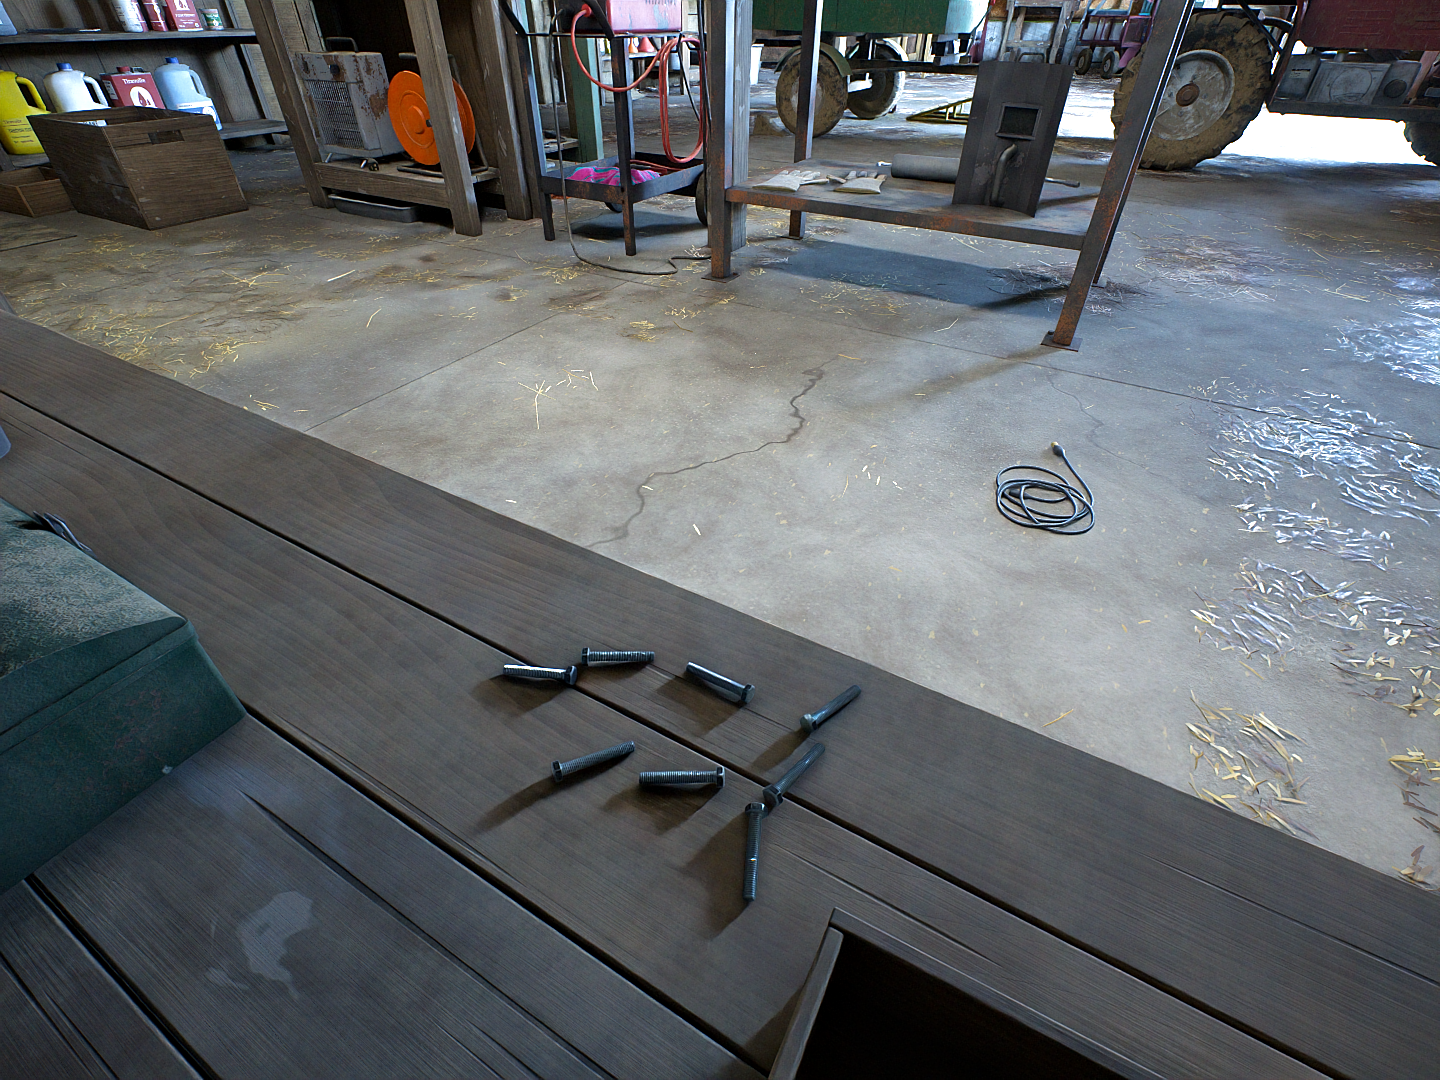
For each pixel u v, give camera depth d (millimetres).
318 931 369
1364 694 749
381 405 1277
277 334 1547
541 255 2042
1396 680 769
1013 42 8076
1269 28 7166
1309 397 1327
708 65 1816
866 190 1688
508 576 599
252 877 392
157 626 408
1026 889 389
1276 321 1655
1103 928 373
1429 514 1024
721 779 431
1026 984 351
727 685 495
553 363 1431
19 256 1999
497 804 429
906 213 1544
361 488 706
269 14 2141
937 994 297
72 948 361
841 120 4495
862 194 1683
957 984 290
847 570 913
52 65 2815
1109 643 812
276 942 365
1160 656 796
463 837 411
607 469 1107
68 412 832
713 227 1798
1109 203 1341
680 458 1135
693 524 992
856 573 909
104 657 388
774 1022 338
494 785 439
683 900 383
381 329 1573
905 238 2219
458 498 692
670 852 405
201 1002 342
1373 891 389
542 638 541
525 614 562
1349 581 903
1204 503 1043
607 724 477
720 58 1561
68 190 2373
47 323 1593
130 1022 335
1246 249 2144
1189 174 3111
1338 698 749
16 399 863
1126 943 367
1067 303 1474
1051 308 1713
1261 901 385
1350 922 376
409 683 504
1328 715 731
